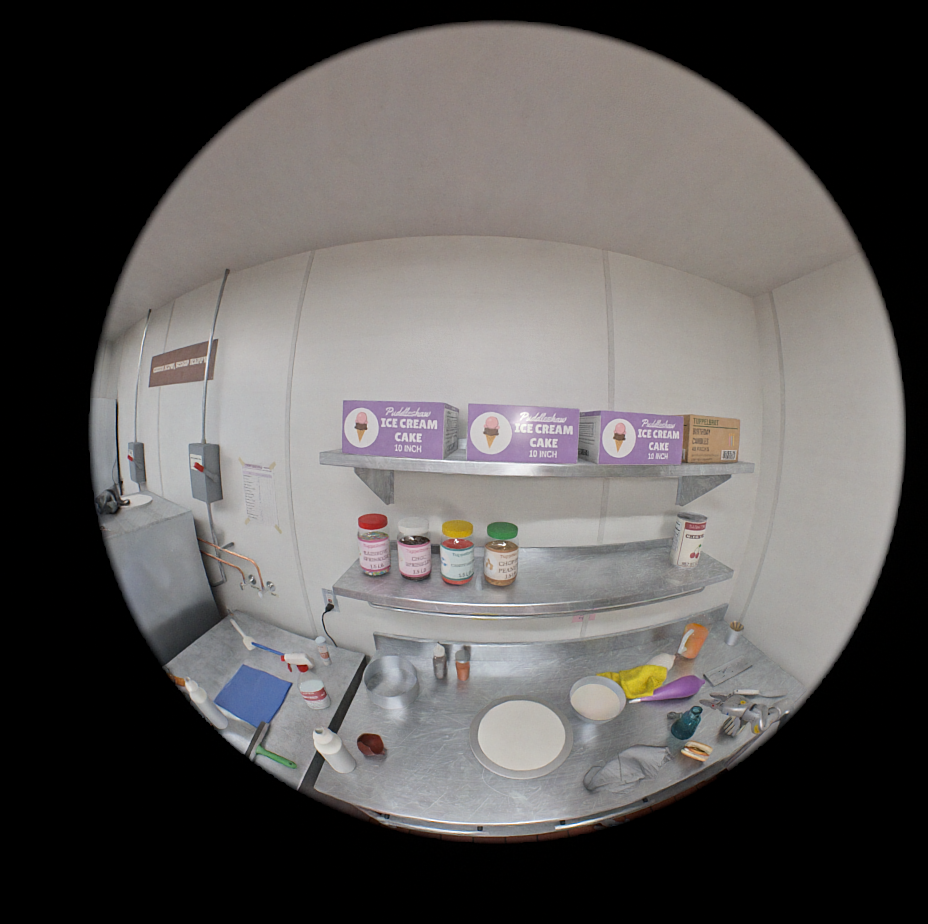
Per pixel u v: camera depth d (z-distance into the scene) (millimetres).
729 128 209
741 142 228
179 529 638
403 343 851
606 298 869
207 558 835
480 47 166
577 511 889
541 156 477
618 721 532
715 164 341
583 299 869
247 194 417
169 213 260
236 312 813
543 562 837
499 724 506
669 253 793
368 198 607
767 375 876
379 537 725
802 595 533
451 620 886
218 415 824
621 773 320
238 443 833
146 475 797
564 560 848
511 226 790
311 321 834
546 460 597
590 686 683
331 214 643
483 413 589
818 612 418
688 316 886
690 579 644
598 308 872
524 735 465
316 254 824
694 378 894
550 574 758
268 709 389
